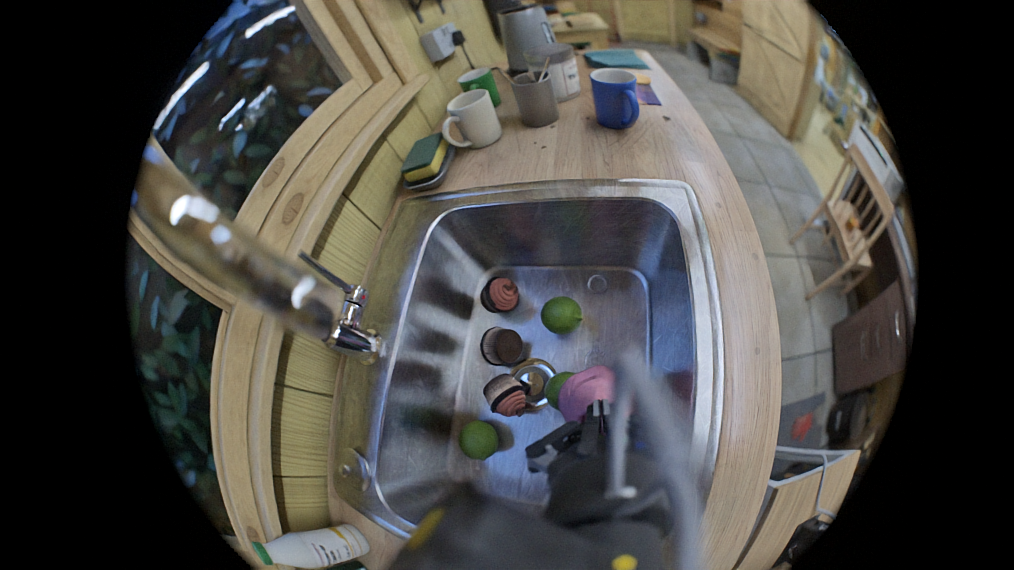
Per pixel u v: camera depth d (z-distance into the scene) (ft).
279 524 0.280
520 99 1.280
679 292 0.914
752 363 0.618
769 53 2.647
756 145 4.337
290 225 0.808
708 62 6.850
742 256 0.788
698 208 0.920
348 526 0.594
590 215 1.179
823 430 1.396
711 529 0.371
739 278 0.760
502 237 1.446
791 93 2.809
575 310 1.275
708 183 0.972
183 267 0.275
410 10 1.110
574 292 1.518
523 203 1.185
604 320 1.398
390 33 1.008
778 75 2.908
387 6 0.890
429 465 1.085
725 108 5.219
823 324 2.268
